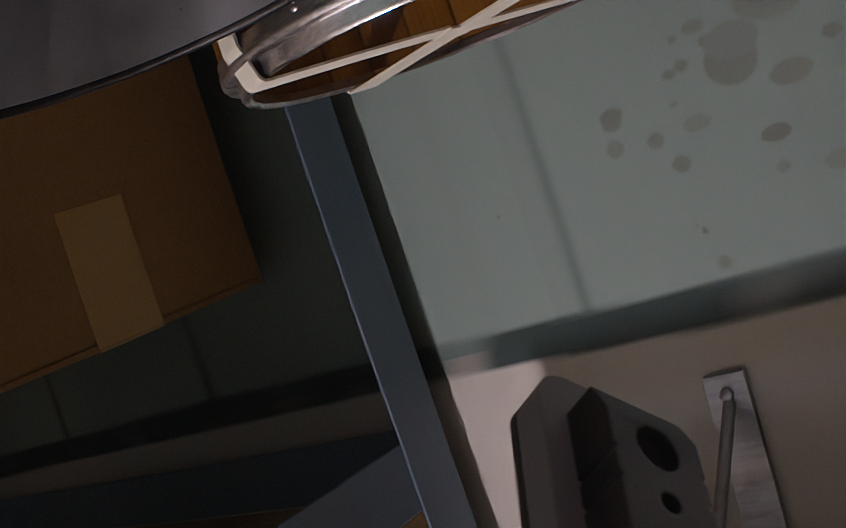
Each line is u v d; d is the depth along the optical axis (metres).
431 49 0.373
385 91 0.617
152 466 0.863
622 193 0.544
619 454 0.115
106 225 0.572
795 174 0.486
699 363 0.542
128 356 0.842
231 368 0.766
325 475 0.697
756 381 0.525
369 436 0.663
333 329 0.693
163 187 0.610
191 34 0.226
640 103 0.524
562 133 0.555
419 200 0.623
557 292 0.583
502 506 0.646
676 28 0.502
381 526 0.577
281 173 0.684
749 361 0.525
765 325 0.514
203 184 0.634
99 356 0.868
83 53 0.222
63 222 0.550
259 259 0.717
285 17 0.283
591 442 0.121
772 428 0.526
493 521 0.654
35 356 0.520
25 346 0.517
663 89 0.515
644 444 0.123
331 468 0.692
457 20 0.423
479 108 0.582
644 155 0.531
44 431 0.962
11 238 0.523
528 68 0.557
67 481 0.960
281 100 0.378
